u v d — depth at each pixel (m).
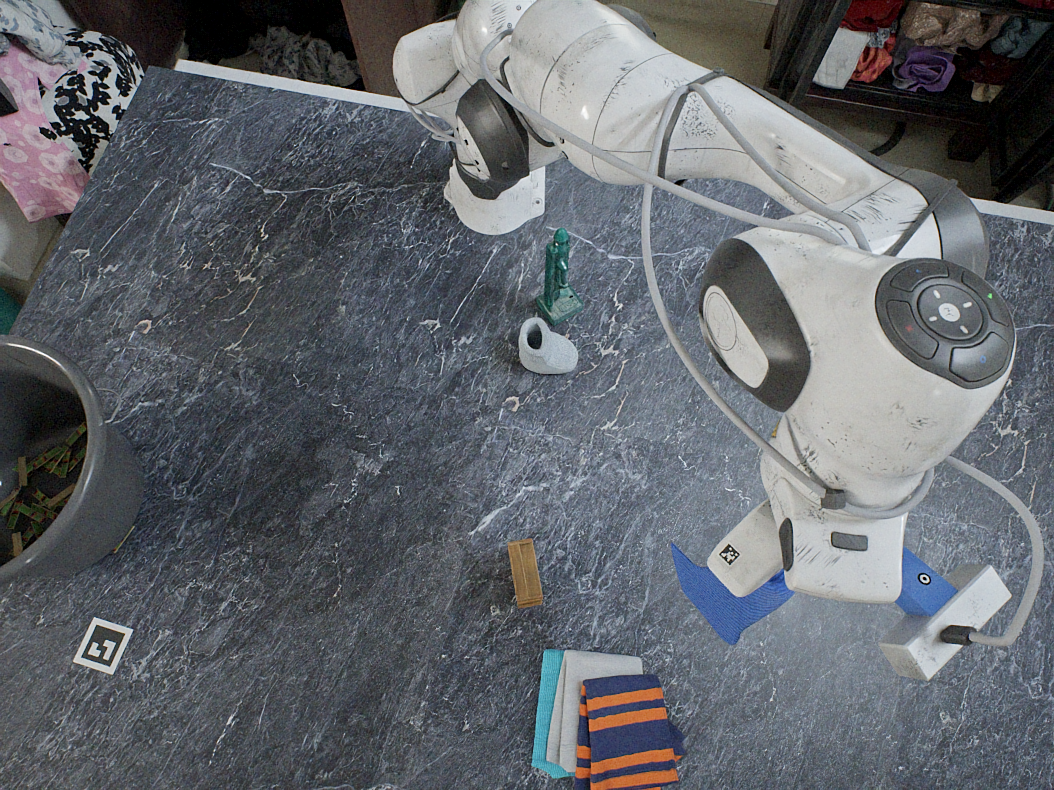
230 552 1.097
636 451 1.149
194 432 1.166
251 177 1.343
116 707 1.022
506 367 1.202
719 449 1.149
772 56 2.368
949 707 1.013
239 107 1.401
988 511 1.110
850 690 1.022
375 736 1.005
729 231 1.293
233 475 1.140
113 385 1.196
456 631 1.054
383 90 2.157
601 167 0.571
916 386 0.344
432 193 1.327
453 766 0.991
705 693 1.022
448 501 1.122
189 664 1.041
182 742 1.005
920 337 0.342
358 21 1.871
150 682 1.033
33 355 0.964
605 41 0.546
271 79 1.429
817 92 2.313
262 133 1.379
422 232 1.297
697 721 1.009
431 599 1.070
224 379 1.199
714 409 1.173
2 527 1.108
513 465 1.142
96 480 0.902
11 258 2.083
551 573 1.082
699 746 0.998
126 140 1.375
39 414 1.113
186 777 0.989
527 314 1.237
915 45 2.219
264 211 1.316
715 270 0.441
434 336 1.224
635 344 1.215
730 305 0.428
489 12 0.722
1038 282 1.251
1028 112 2.297
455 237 1.293
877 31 2.168
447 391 1.188
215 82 1.424
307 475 1.139
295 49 2.409
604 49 0.542
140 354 1.216
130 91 1.791
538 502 1.121
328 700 1.022
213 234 1.299
